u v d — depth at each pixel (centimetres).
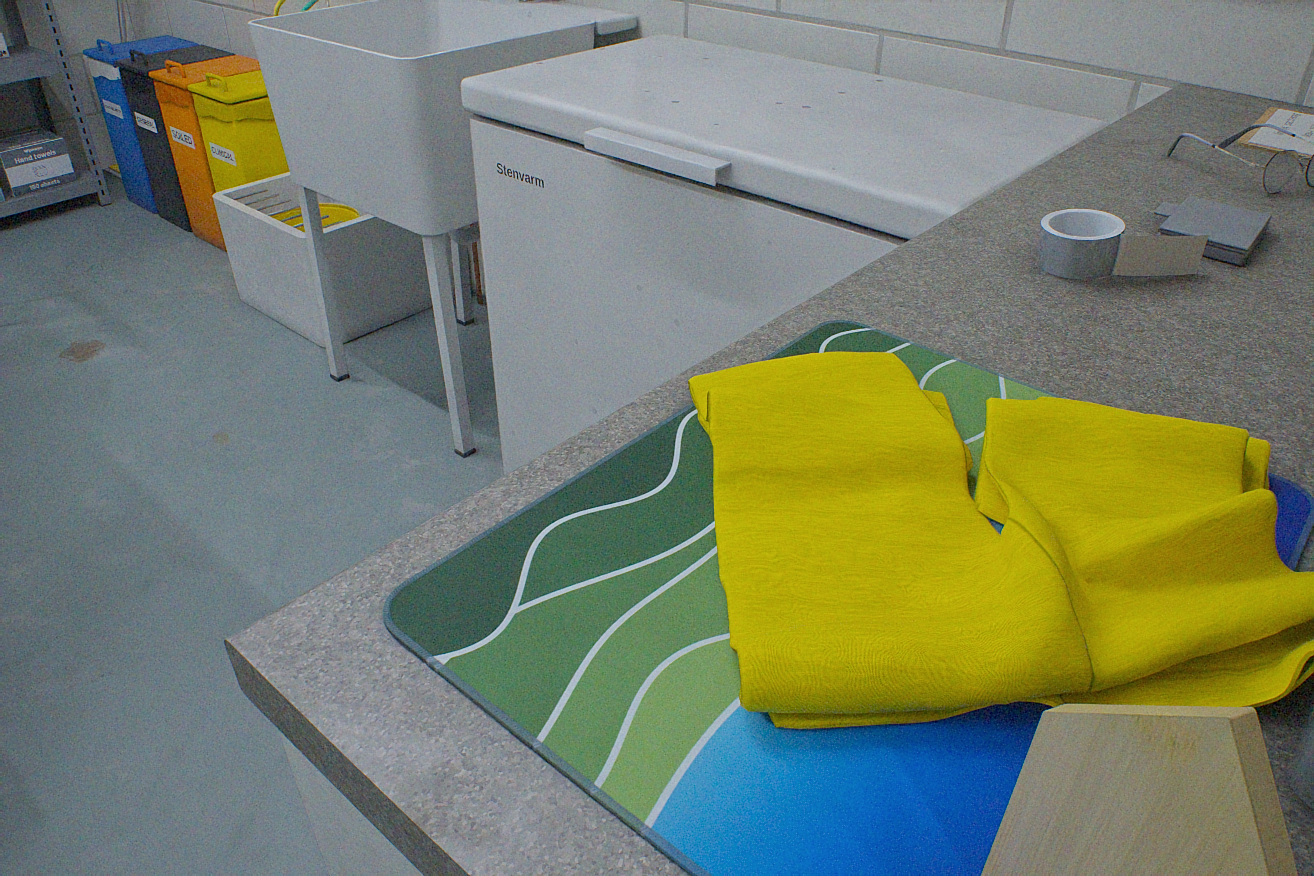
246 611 170.4
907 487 51.0
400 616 43.6
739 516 49.2
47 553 182.3
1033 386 61.6
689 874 33.4
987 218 87.5
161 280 287.4
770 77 156.5
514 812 35.4
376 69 166.5
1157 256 76.0
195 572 178.8
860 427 52.6
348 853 44.8
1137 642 39.5
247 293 269.8
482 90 151.3
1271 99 129.2
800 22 174.9
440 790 36.2
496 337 178.8
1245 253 78.6
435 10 221.0
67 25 344.3
